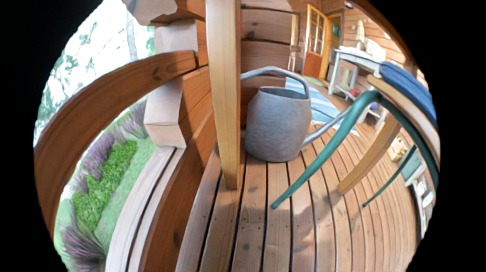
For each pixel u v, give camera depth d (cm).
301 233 34.5
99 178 59.5
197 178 38.2
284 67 43.5
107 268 7.2
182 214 28.6
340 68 149.1
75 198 48.5
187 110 27.2
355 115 12.7
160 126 25.4
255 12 26.1
